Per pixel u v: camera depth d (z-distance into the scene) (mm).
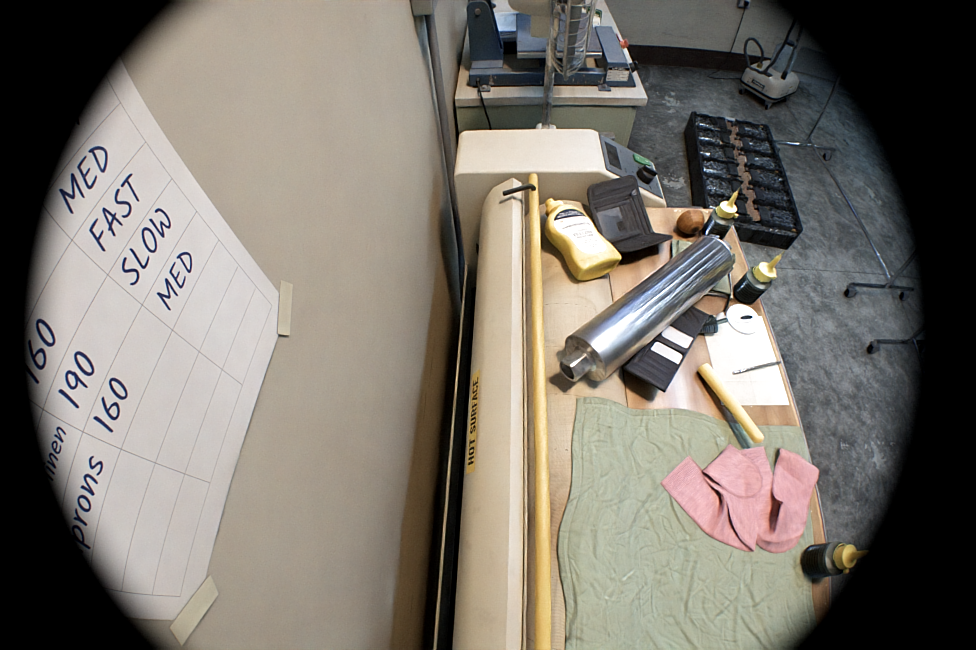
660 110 2604
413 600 804
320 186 388
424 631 914
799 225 1807
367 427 536
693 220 771
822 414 1486
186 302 219
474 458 561
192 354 224
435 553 1071
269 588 297
